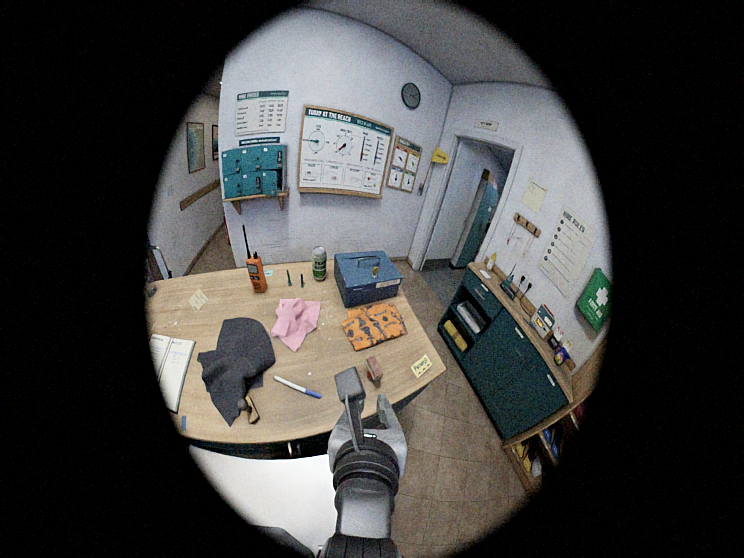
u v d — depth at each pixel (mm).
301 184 1493
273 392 286
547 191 727
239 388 230
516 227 1111
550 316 704
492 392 1039
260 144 986
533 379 687
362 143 1527
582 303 457
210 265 1459
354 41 763
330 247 2143
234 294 430
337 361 410
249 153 886
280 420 248
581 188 389
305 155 1337
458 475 692
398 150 1736
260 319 413
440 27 498
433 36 642
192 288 340
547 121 491
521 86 563
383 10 452
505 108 851
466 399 1227
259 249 1630
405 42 851
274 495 145
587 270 440
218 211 2003
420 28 592
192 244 1242
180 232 919
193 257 1285
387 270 638
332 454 105
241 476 133
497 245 1348
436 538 323
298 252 1946
